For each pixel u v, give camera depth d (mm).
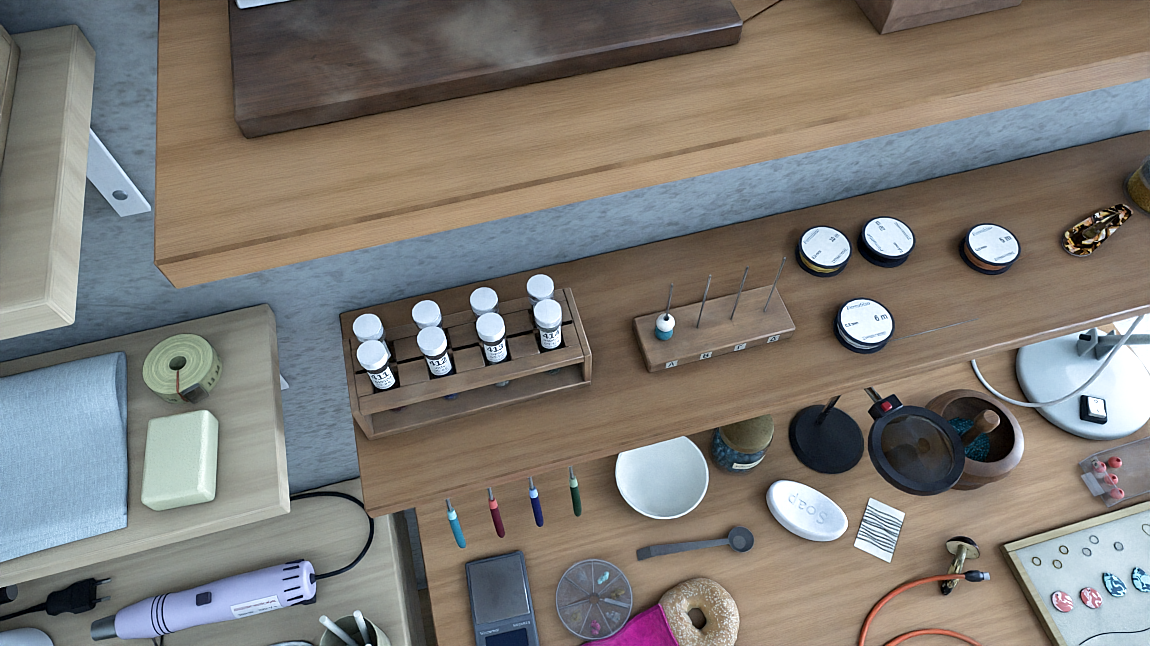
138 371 545
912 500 897
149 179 450
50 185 308
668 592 828
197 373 526
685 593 823
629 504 853
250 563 843
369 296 606
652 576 853
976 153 668
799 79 316
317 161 294
